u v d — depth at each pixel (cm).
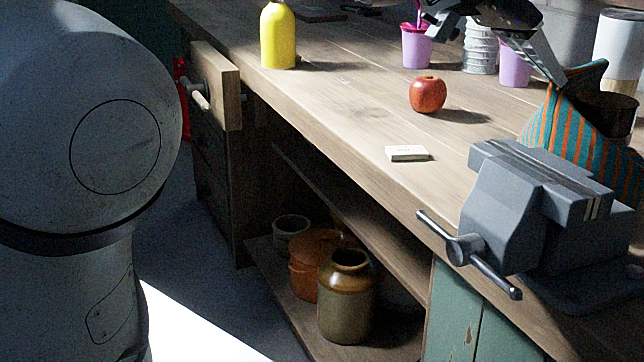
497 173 55.7
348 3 215.6
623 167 67.0
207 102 136.1
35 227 25.2
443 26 65.5
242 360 59.3
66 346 34.3
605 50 96.7
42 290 31.3
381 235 141.3
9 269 29.4
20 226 25.4
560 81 70.8
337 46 153.1
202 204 255.5
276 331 181.5
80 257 30.7
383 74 129.3
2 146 22.3
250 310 190.5
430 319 84.9
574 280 57.6
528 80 121.8
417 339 161.2
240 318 186.8
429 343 86.4
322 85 121.0
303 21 183.1
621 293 55.9
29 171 22.9
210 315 188.0
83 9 27.0
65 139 22.9
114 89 23.9
